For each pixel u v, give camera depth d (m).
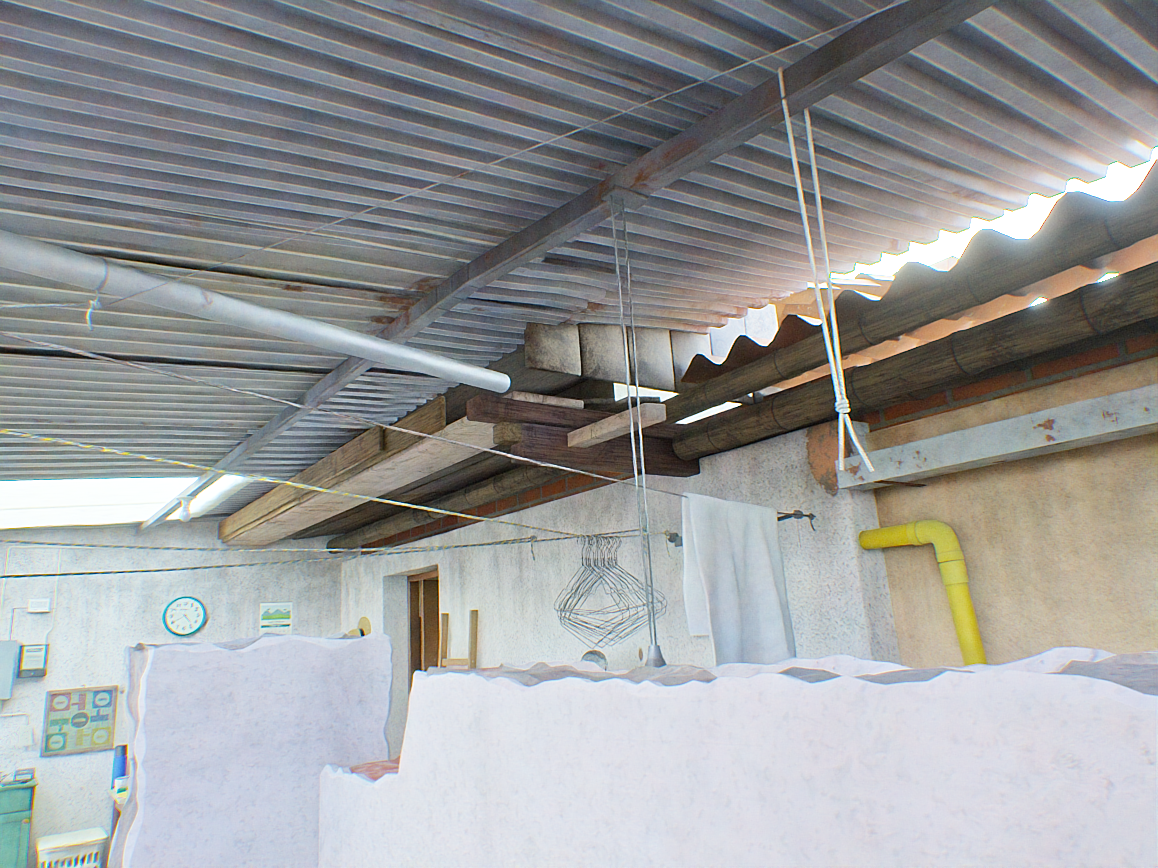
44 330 2.103
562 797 0.626
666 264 2.247
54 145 1.260
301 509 4.641
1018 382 2.404
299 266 1.915
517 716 0.689
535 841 0.649
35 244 1.346
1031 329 1.934
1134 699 0.324
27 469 3.630
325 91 1.217
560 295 2.386
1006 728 0.361
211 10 0.996
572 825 0.612
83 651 5.280
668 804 0.530
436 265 1.993
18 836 4.657
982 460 2.210
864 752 0.417
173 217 1.565
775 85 1.244
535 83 1.224
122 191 1.445
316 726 1.075
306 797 1.046
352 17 1.032
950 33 1.294
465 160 1.459
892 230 2.132
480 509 4.989
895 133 1.576
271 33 1.050
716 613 2.224
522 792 0.671
